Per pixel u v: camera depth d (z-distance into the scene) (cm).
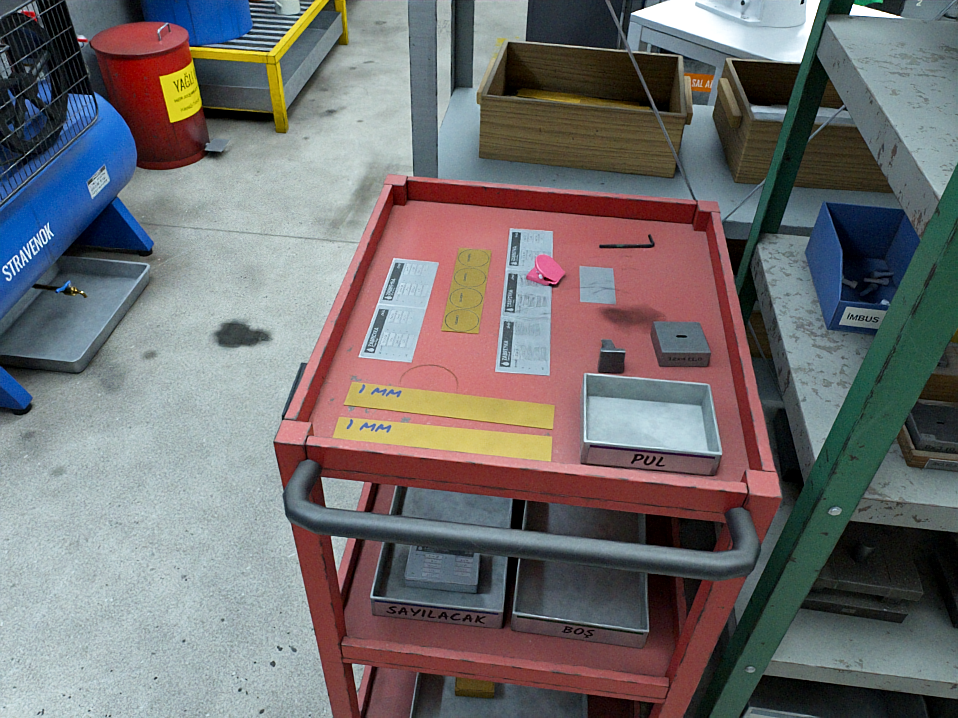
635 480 64.6
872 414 63.2
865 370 63.4
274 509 167.9
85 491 170.2
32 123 177.7
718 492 64.3
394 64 357.1
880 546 94.3
